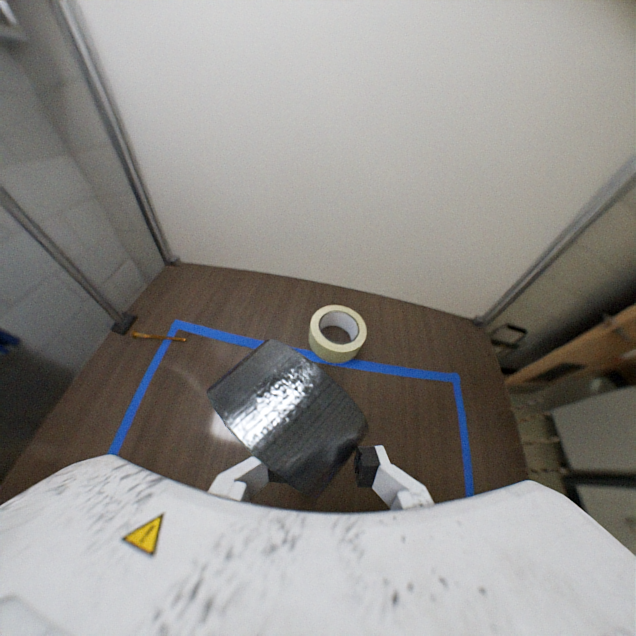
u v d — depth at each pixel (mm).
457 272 421
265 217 389
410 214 338
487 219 297
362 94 185
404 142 233
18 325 330
